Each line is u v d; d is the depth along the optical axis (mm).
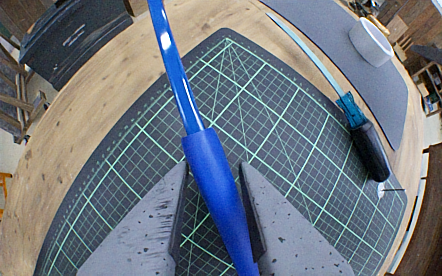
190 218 126
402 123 182
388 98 192
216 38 182
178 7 202
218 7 207
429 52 70
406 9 793
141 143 141
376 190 144
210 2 210
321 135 158
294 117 160
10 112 500
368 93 185
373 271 107
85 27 718
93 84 157
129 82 160
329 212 135
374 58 192
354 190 143
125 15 927
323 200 138
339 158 152
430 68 951
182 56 174
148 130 145
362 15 1040
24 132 607
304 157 149
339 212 135
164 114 150
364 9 986
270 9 218
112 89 156
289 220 60
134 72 164
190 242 120
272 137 152
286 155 148
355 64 200
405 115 189
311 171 146
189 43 180
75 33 680
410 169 161
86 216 114
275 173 143
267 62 177
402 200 141
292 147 151
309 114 163
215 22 195
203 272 112
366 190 143
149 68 167
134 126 145
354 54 208
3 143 641
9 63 449
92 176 127
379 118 175
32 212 99
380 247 119
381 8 1785
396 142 168
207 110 155
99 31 843
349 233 128
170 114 151
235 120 154
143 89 159
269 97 164
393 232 125
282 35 199
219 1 213
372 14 943
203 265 114
